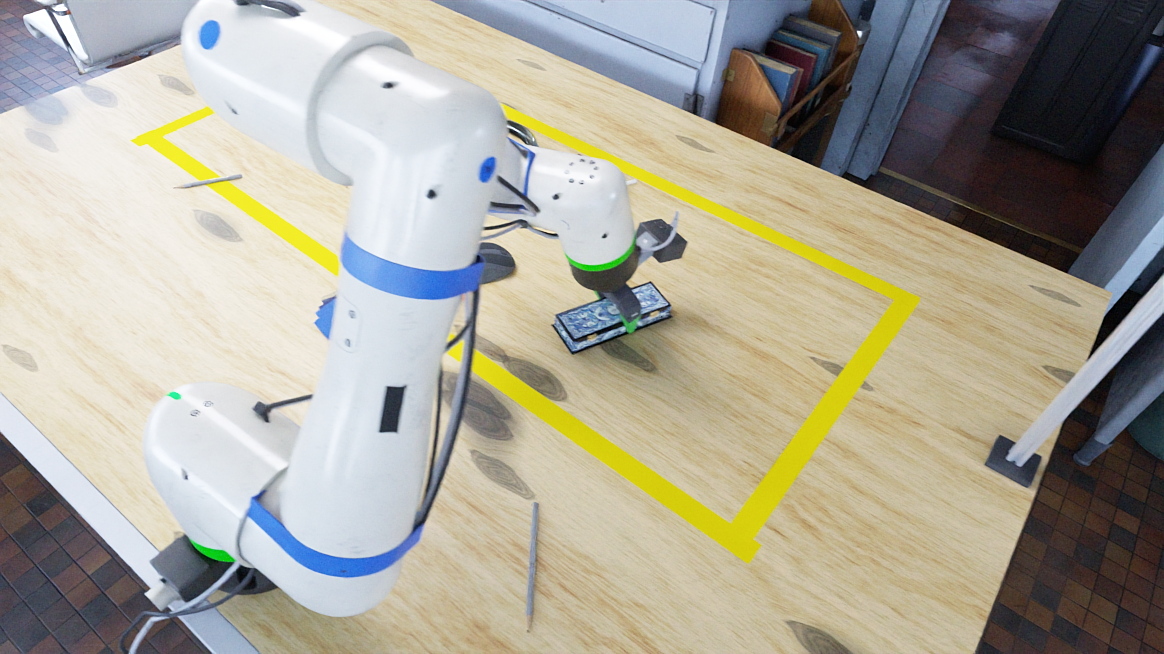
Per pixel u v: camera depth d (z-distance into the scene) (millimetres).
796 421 1100
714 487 1018
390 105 525
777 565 947
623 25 1813
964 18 3786
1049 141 2944
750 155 1559
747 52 1753
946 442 1089
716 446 1063
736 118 1858
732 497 1009
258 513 694
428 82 531
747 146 1581
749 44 1838
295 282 1242
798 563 950
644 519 980
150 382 1090
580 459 1037
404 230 545
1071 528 1854
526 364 1148
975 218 2679
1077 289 1327
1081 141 2901
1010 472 1045
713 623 893
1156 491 1940
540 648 863
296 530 666
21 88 2930
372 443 626
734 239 1373
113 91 1598
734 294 1275
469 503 983
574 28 1902
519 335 1187
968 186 2810
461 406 679
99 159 1438
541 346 1174
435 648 857
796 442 1075
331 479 635
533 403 1098
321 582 677
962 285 1319
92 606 1608
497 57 1782
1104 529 1857
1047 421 987
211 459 726
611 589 914
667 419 1091
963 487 1039
